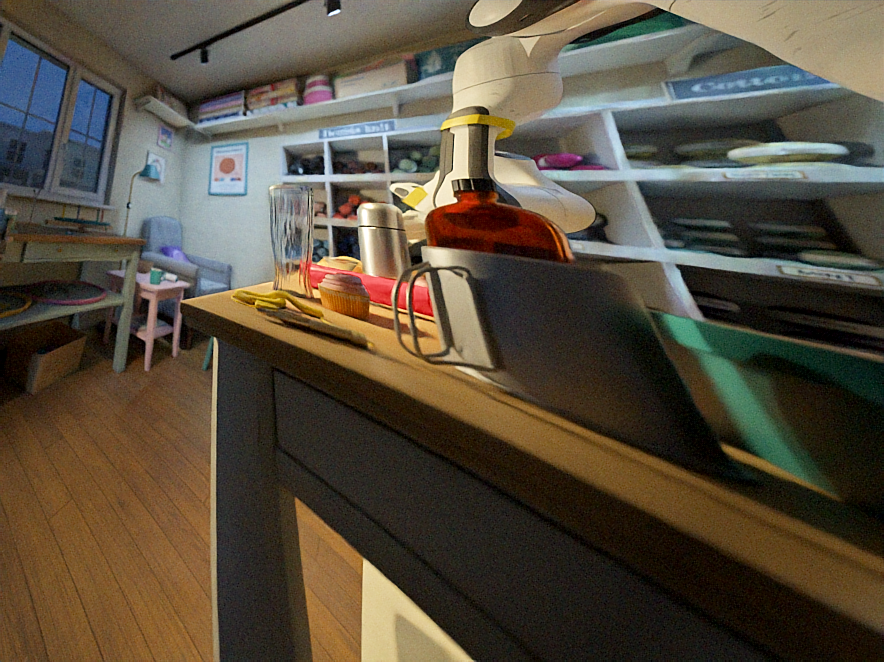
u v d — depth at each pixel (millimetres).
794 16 396
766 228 1324
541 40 571
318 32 2070
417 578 218
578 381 234
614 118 1428
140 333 1736
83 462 1020
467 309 270
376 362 248
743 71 1288
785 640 155
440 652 587
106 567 780
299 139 2469
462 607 208
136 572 779
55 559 784
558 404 237
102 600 732
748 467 242
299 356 248
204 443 1171
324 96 2210
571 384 235
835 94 1239
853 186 1185
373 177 1773
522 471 180
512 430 195
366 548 233
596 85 1636
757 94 1250
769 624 156
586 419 231
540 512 201
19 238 1163
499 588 202
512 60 586
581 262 1517
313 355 242
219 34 2192
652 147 1449
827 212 1315
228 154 2913
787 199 1353
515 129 1584
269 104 2492
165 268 2214
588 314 239
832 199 1300
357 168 2013
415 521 221
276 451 274
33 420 1174
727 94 1286
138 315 2056
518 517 200
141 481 983
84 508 889
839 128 1264
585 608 189
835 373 213
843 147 1220
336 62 2378
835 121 1269
